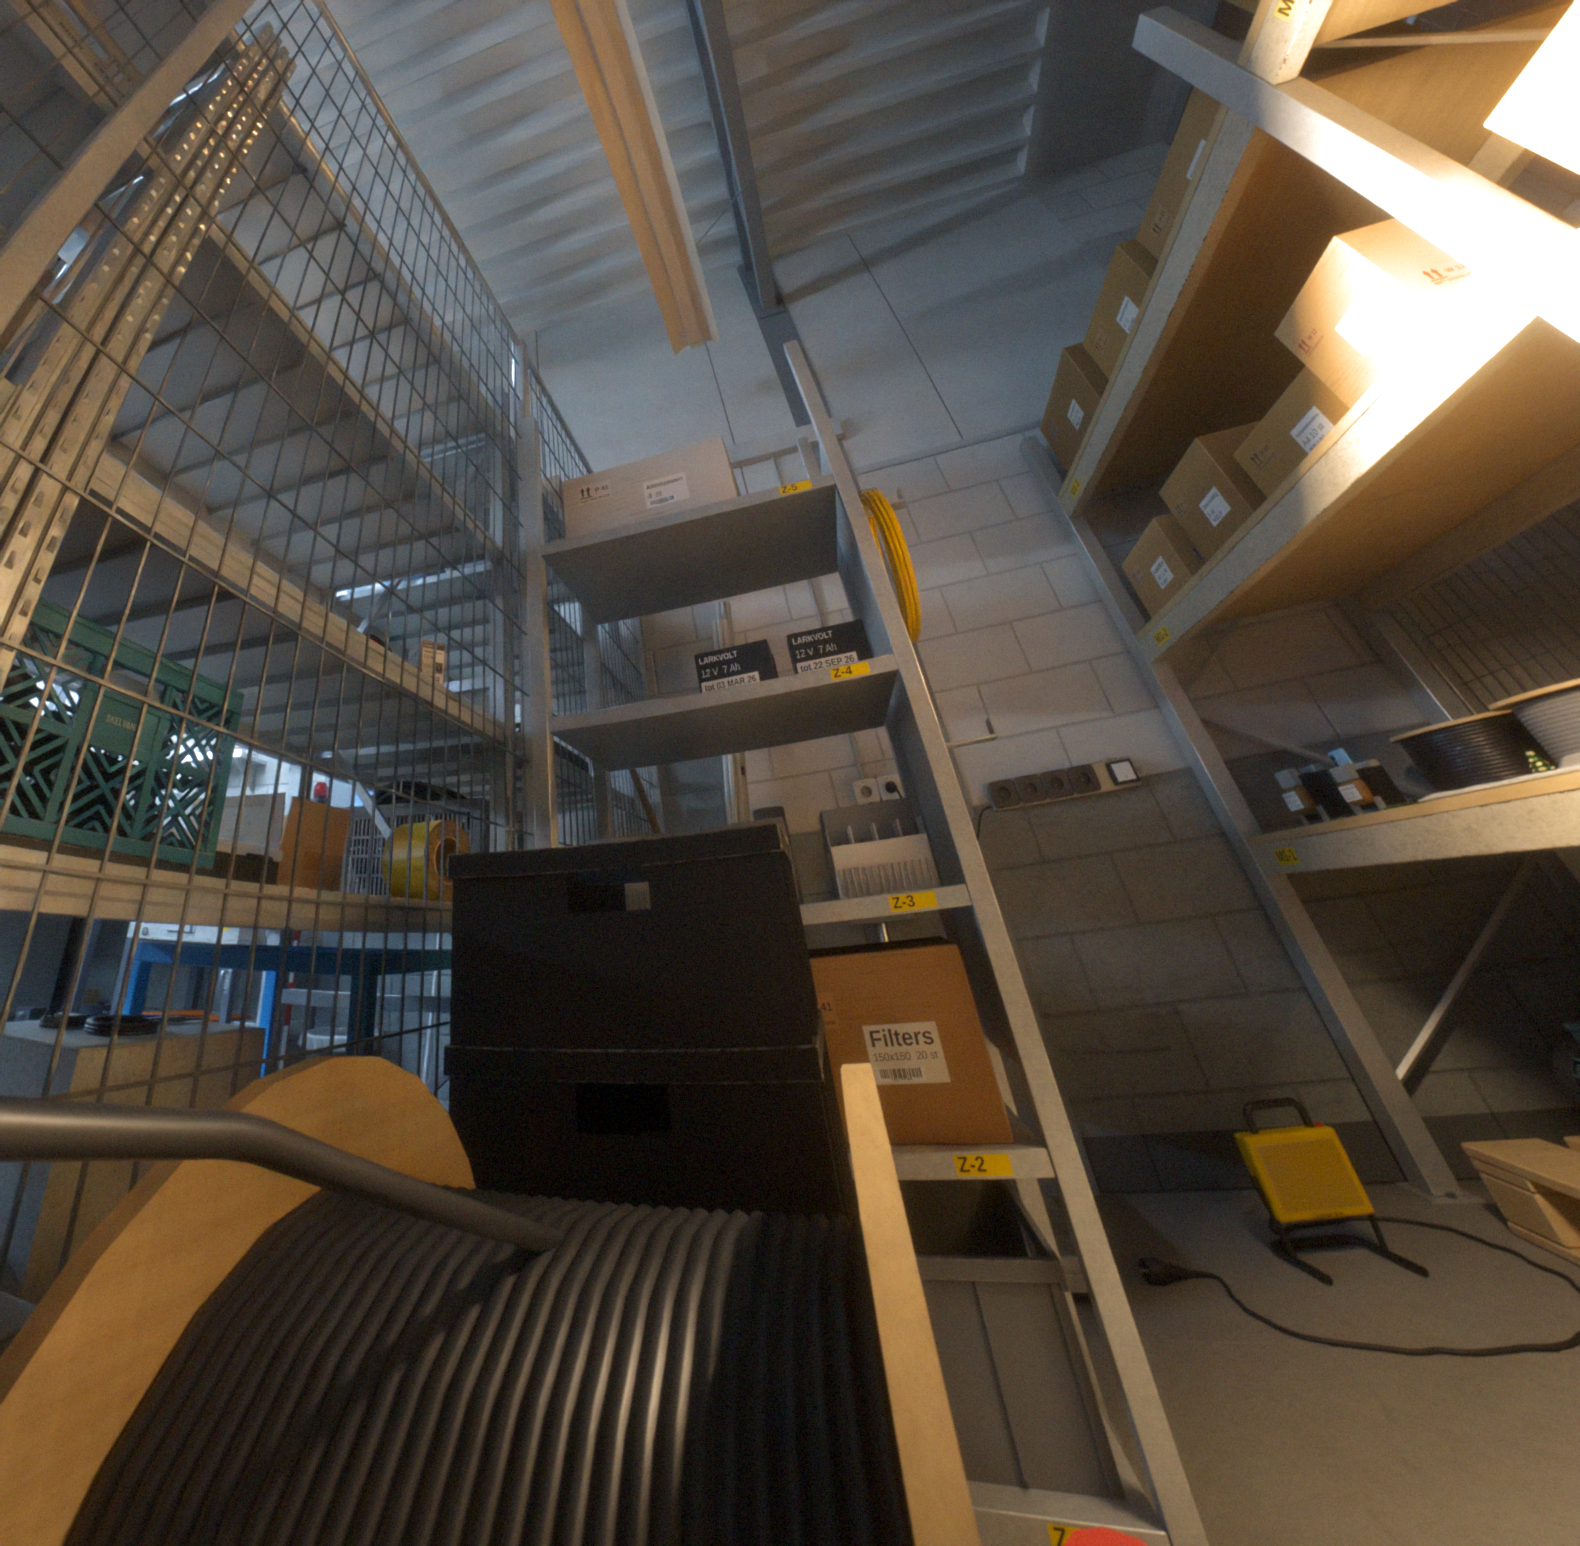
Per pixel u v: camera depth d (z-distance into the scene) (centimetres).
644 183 240.1
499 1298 28.2
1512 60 103.8
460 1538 19.7
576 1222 33.4
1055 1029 159.7
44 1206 53.8
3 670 50.7
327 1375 25.6
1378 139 89.2
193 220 89.9
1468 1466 59.6
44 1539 20.9
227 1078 75.7
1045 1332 62.5
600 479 167.3
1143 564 193.7
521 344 218.3
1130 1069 148.6
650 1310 26.5
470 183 353.4
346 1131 42.7
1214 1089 139.7
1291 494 123.2
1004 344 290.8
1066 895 175.9
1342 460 109.2
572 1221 34.1
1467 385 85.5
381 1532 20.1
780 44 287.7
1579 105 68.3
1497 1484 57.1
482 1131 61.4
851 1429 20.1
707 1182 52.7
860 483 283.2
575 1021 64.5
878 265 348.6
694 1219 33.5
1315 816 143.9
